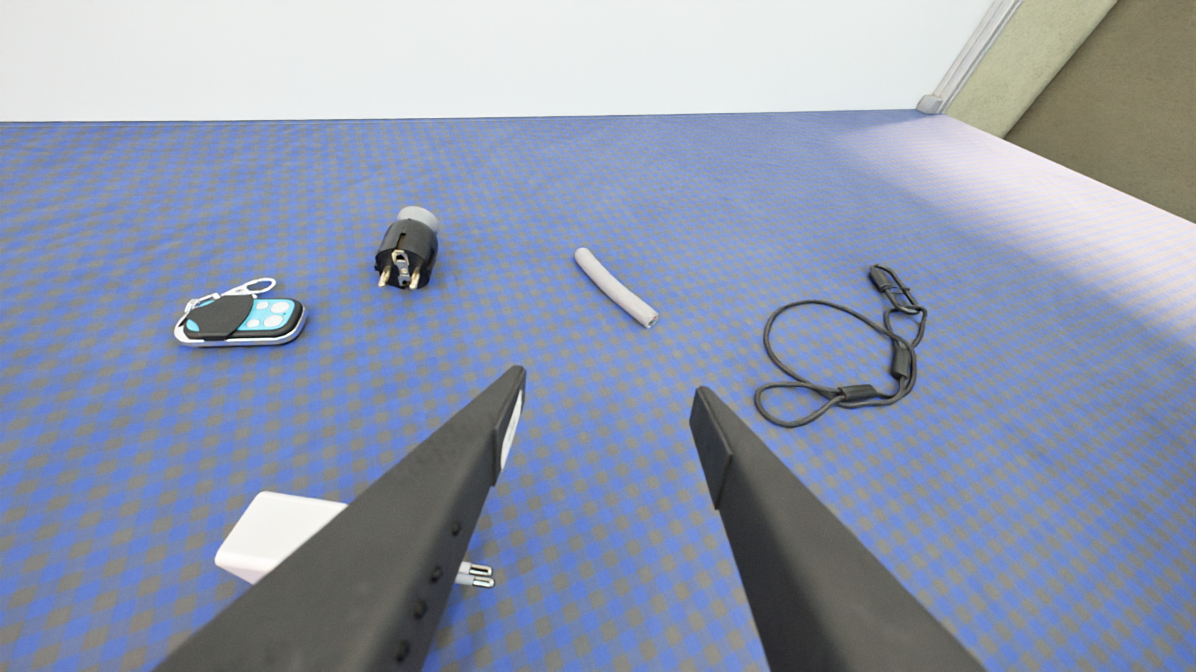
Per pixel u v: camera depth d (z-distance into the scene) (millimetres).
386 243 281
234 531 147
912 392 306
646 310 306
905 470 259
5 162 334
